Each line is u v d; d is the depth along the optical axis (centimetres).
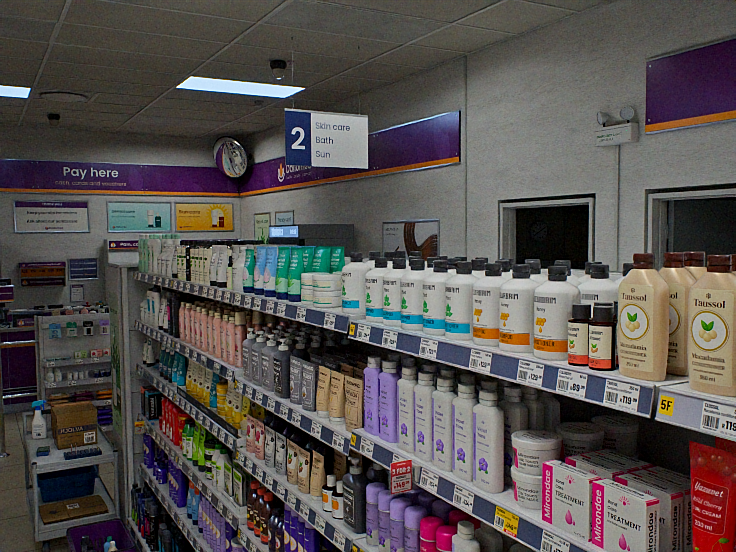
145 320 396.6
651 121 423.5
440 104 614.6
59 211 956.8
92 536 395.3
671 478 111.3
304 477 210.8
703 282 92.2
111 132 984.3
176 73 636.9
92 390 625.4
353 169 754.5
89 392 612.0
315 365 218.0
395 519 163.7
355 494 181.4
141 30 503.8
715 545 92.4
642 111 431.2
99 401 613.3
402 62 604.7
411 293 154.5
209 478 300.4
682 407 92.5
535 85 511.2
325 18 477.5
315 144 535.0
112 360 439.0
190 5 450.4
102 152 980.0
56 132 950.2
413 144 650.9
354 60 595.7
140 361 423.2
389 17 476.6
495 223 556.6
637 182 436.6
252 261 245.9
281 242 763.3
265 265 232.4
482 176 568.3
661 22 416.8
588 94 468.0
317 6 452.2
